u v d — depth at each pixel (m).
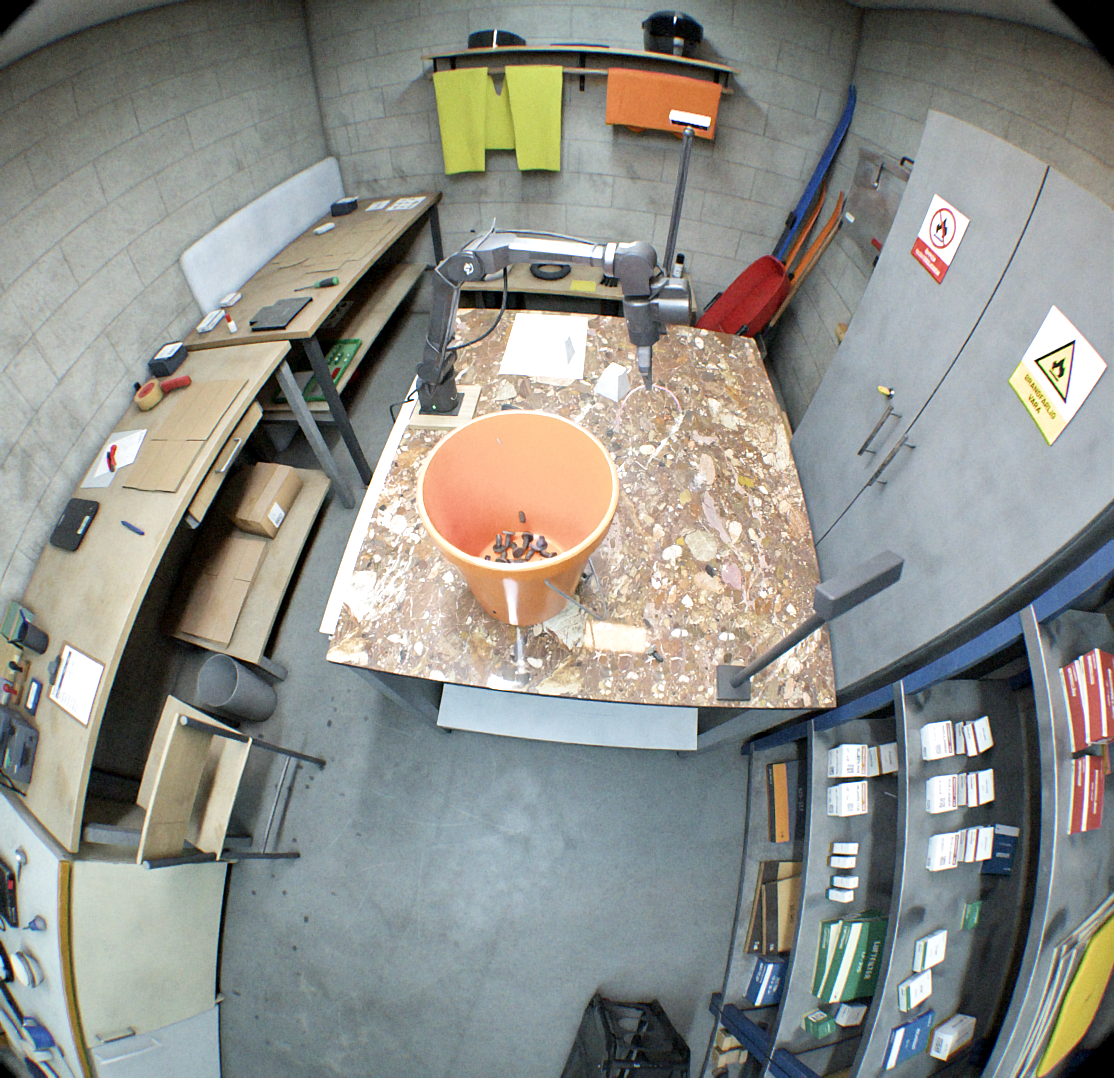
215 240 1.309
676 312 0.640
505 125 1.560
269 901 1.160
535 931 1.183
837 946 0.666
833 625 1.049
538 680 0.733
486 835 1.358
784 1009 0.641
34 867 0.413
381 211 1.915
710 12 0.987
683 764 1.477
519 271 2.313
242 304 1.464
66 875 0.454
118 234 0.855
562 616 0.790
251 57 0.923
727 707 0.710
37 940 0.292
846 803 0.863
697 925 1.171
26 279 0.559
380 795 1.414
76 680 0.685
